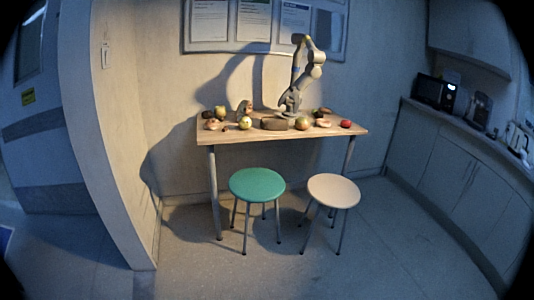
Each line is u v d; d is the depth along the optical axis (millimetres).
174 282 981
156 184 1429
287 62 1287
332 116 1356
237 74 1239
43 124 860
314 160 1749
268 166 1641
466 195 1084
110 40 622
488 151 871
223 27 1062
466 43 986
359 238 1340
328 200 1025
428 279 939
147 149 1277
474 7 692
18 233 777
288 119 1171
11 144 739
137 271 989
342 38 1278
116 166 748
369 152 1919
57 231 1038
